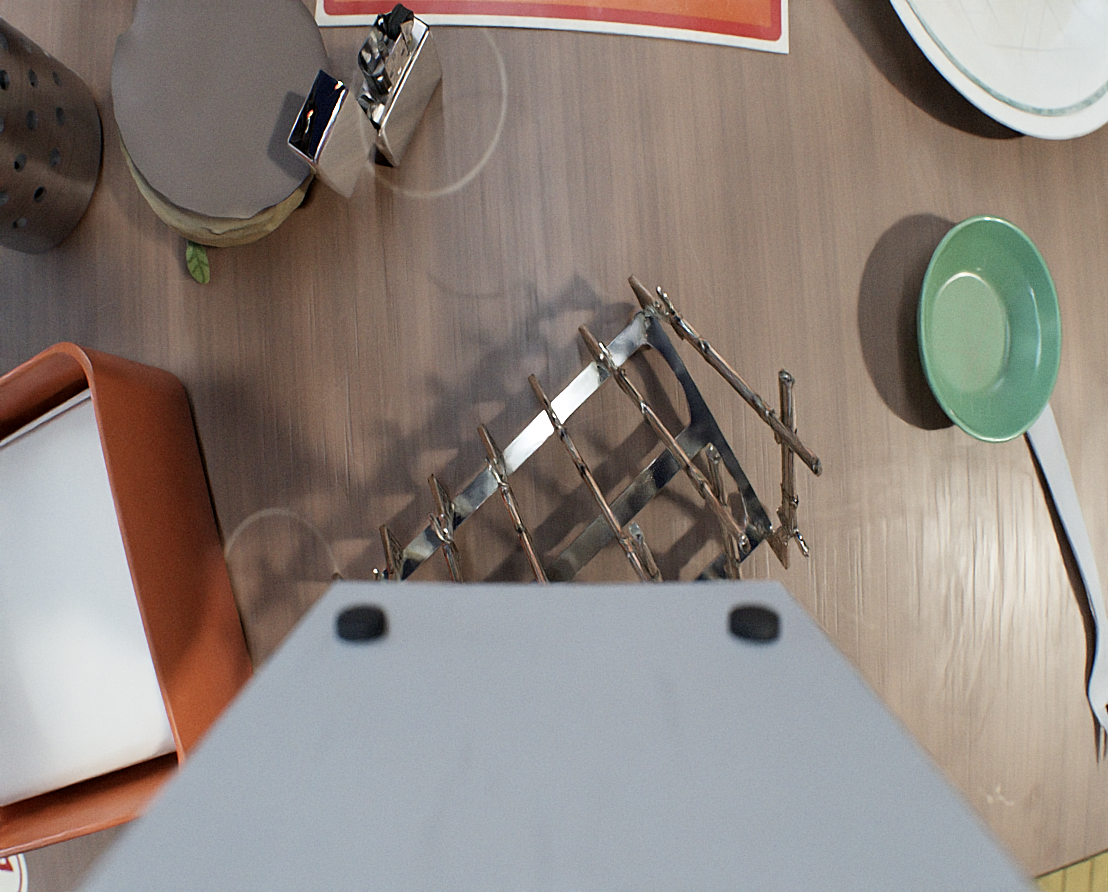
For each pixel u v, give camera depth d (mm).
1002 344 268
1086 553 268
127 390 214
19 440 215
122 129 190
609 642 71
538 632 74
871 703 57
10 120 203
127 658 217
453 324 268
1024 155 271
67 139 237
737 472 255
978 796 276
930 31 251
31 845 196
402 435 268
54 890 269
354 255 267
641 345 258
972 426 255
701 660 67
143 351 265
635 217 269
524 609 80
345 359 267
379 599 82
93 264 264
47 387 213
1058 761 277
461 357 268
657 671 65
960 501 273
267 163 213
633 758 51
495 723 56
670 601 82
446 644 71
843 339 271
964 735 275
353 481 268
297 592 269
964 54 254
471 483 253
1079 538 268
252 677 261
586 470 197
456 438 269
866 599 273
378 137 235
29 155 218
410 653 68
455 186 267
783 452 184
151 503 215
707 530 271
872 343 271
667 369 270
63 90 234
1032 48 266
